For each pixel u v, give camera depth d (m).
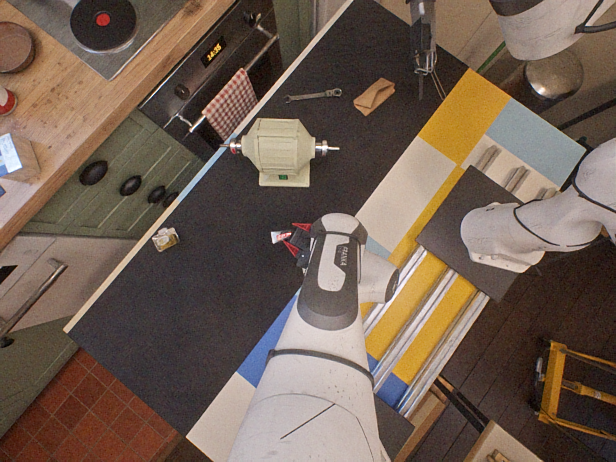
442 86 0.735
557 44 0.294
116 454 1.343
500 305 1.454
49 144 0.592
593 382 1.412
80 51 0.612
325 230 0.342
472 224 0.619
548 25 0.269
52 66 0.613
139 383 0.636
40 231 0.692
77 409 1.366
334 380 0.170
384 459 0.548
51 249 0.747
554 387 1.305
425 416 1.112
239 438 0.151
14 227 0.592
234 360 0.644
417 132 0.719
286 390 0.163
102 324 0.650
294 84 0.731
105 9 0.617
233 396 0.636
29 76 0.610
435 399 1.120
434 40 0.462
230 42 0.758
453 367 1.413
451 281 0.644
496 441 0.670
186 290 0.662
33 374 1.121
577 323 1.447
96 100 0.605
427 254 0.681
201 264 0.670
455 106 0.730
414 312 0.656
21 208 0.577
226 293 0.663
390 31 0.753
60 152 0.590
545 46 0.298
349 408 0.157
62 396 1.372
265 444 0.134
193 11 0.634
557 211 0.406
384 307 0.635
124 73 0.614
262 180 0.671
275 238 0.666
